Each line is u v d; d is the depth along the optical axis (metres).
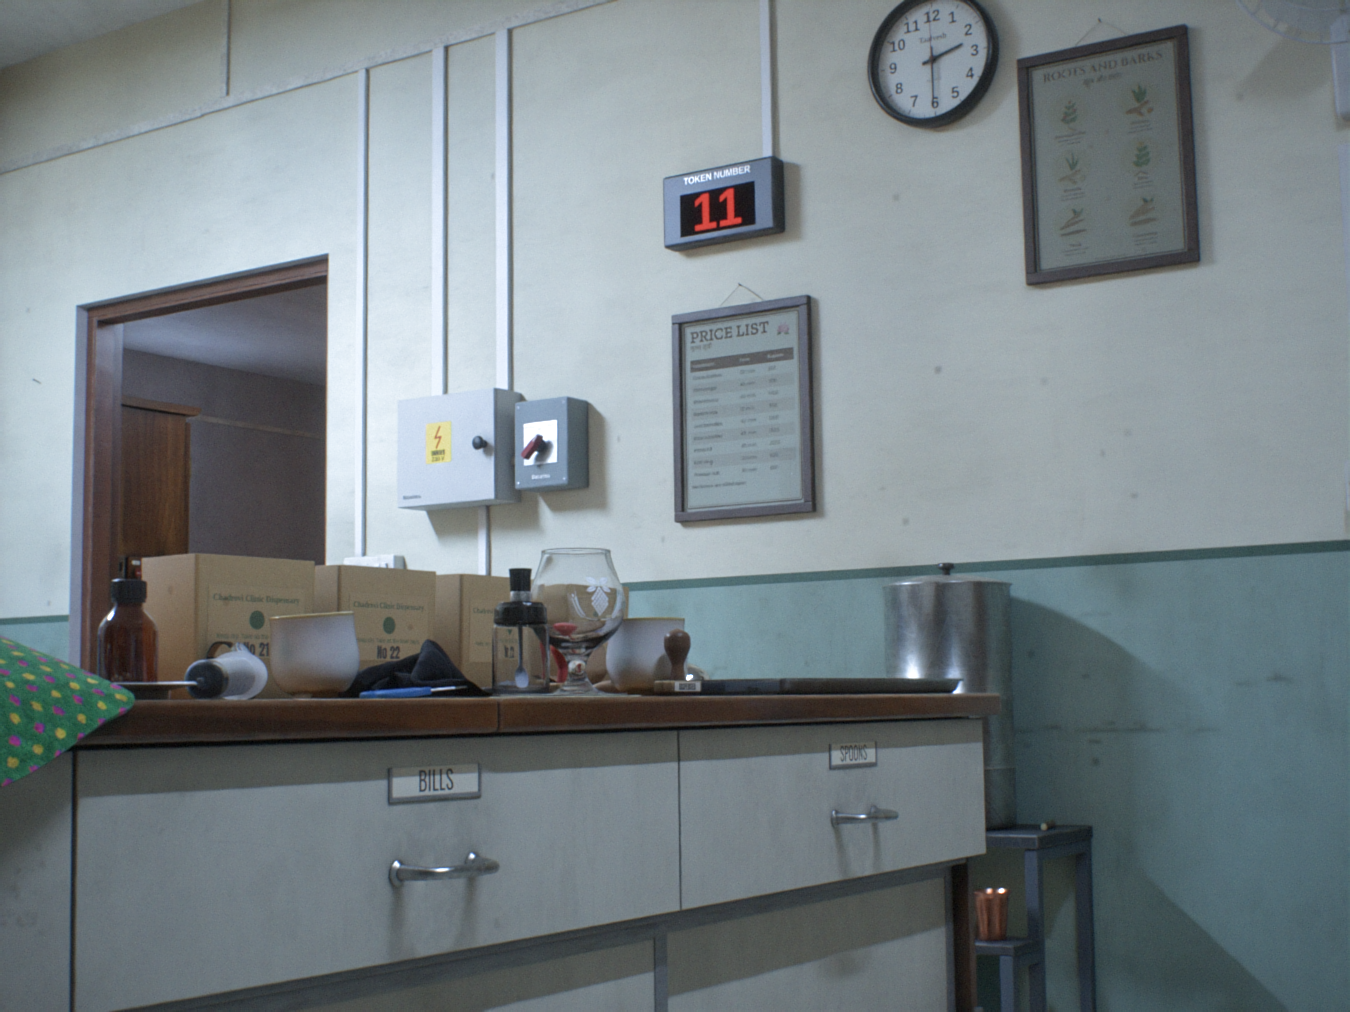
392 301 4.737
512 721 1.603
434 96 4.696
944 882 2.435
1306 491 3.398
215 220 5.147
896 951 2.308
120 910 1.260
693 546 4.153
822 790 2.090
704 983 1.939
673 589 4.174
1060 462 3.677
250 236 5.060
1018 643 3.695
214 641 1.859
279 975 1.379
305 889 1.408
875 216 3.962
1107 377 3.636
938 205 3.878
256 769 1.376
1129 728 3.551
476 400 4.409
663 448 4.222
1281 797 3.376
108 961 1.248
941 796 2.347
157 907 1.287
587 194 4.409
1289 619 3.396
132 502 5.778
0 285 5.684
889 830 2.220
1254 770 3.408
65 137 5.565
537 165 4.504
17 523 5.535
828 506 3.967
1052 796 3.627
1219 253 3.529
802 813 2.049
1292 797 3.365
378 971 1.499
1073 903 3.583
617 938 1.786
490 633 2.218
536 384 4.447
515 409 4.366
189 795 1.320
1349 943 3.284
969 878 2.446
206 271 5.149
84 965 1.231
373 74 4.847
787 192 4.092
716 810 1.902
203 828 1.328
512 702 1.605
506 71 4.567
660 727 1.863
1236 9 3.548
